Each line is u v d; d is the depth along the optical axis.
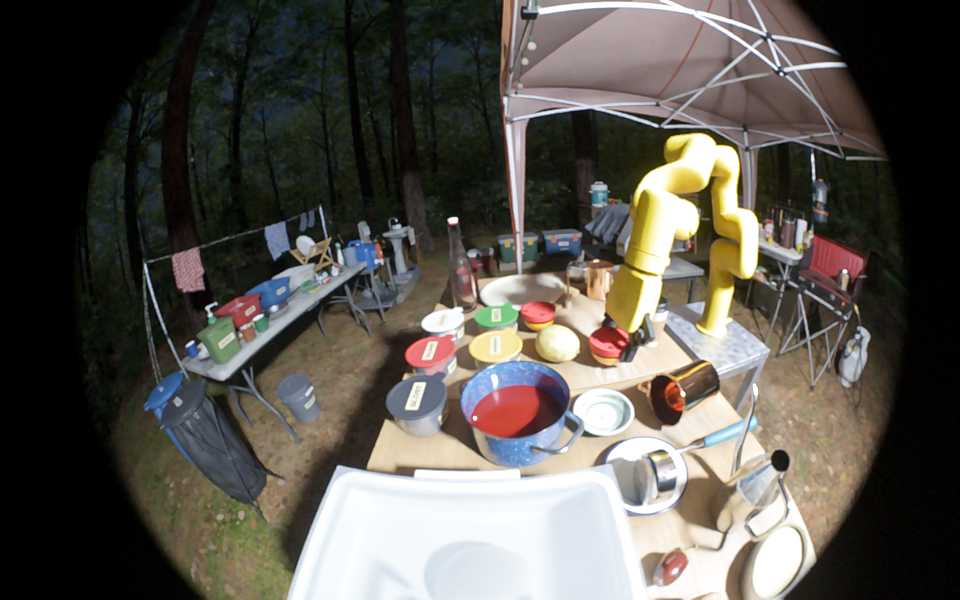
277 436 1.195
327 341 2.437
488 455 0.308
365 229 3.141
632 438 0.295
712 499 0.166
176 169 1.379
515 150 1.981
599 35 1.084
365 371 1.920
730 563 0.072
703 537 0.129
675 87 1.421
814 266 0.884
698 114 1.684
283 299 1.532
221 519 0.443
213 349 0.718
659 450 0.221
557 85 1.697
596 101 1.773
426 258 5.389
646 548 0.152
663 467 0.193
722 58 0.850
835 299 0.563
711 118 1.676
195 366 0.720
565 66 1.439
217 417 0.637
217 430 0.595
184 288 1.085
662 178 0.434
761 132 1.360
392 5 3.342
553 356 0.481
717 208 0.531
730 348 0.568
